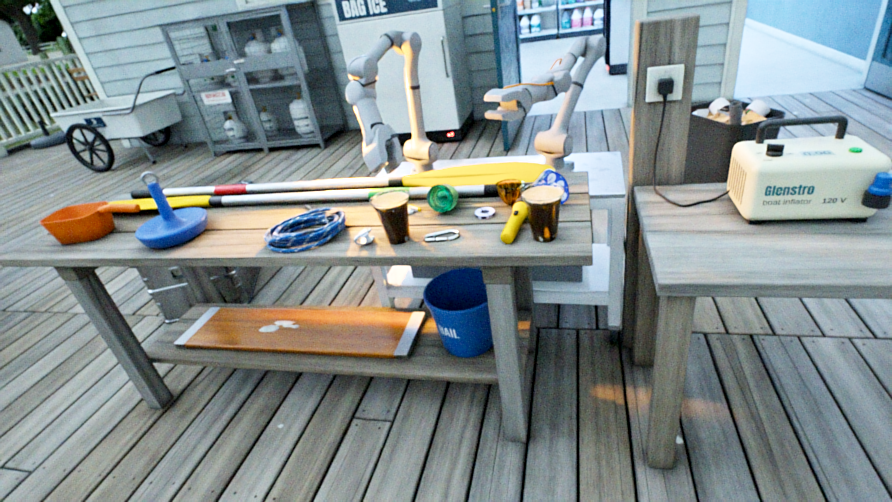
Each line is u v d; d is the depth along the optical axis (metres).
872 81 3.588
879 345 1.508
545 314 1.871
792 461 1.223
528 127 4.053
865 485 1.146
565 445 1.356
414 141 1.626
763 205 1.043
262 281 2.408
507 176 1.368
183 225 1.356
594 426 1.395
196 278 1.870
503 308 1.137
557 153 1.503
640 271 1.391
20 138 6.344
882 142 2.809
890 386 1.374
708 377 1.493
